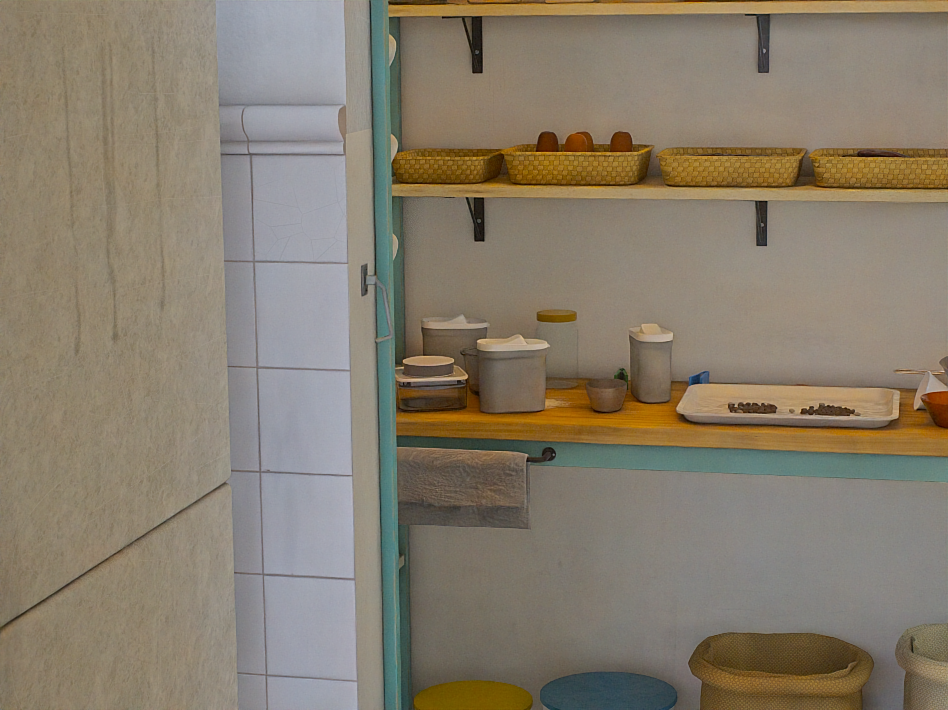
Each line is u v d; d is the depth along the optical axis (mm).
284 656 2227
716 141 3928
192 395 1976
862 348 3931
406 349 4137
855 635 4026
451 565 4191
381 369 2251
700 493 4049
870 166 3637
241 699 2247
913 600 3989
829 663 3939
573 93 3975
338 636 2209
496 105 4013
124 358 1817
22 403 1626
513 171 3794
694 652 3890
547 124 3996
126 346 1821
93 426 1758
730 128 3918
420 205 4081
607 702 3897
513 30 3981
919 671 3660
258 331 2172
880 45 3830
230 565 2090
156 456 1894
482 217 4051
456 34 4007
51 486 1682
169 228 1908
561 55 3968
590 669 4161
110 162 1776
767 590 4051
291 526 2200
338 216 2131
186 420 1963
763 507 4025
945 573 3966
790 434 3543
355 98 2147
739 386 3847
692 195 3694
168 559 1929
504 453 3628
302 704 2232
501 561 4166
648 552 4093
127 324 1821
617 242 4004
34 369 1645
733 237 3951
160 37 1875
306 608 2212
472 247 4071
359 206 2172
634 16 3924
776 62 3878
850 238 3902
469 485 3648
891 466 3533
